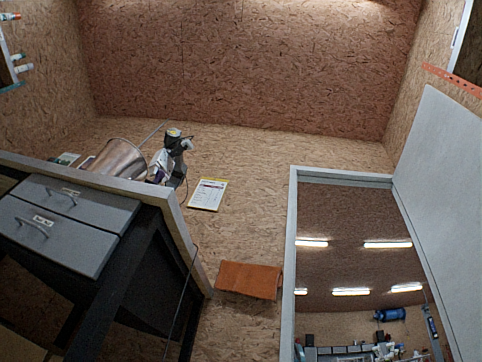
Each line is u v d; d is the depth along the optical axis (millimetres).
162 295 560
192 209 1368
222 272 988
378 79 2124
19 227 308
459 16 1179
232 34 1883
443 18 1365
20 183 412
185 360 596
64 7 1355
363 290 7451
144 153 1777
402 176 1740
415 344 7513
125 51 1886
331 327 8364
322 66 2067
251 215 1415
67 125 1788
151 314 478
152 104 2256
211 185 1573
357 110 2321
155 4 1652
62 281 353
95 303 271
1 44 763
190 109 2308
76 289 368
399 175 1795
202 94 2214
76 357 183
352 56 2004
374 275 6686
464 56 769
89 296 381
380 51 1964
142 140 1944
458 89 1253
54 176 479
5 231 283
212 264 1070
